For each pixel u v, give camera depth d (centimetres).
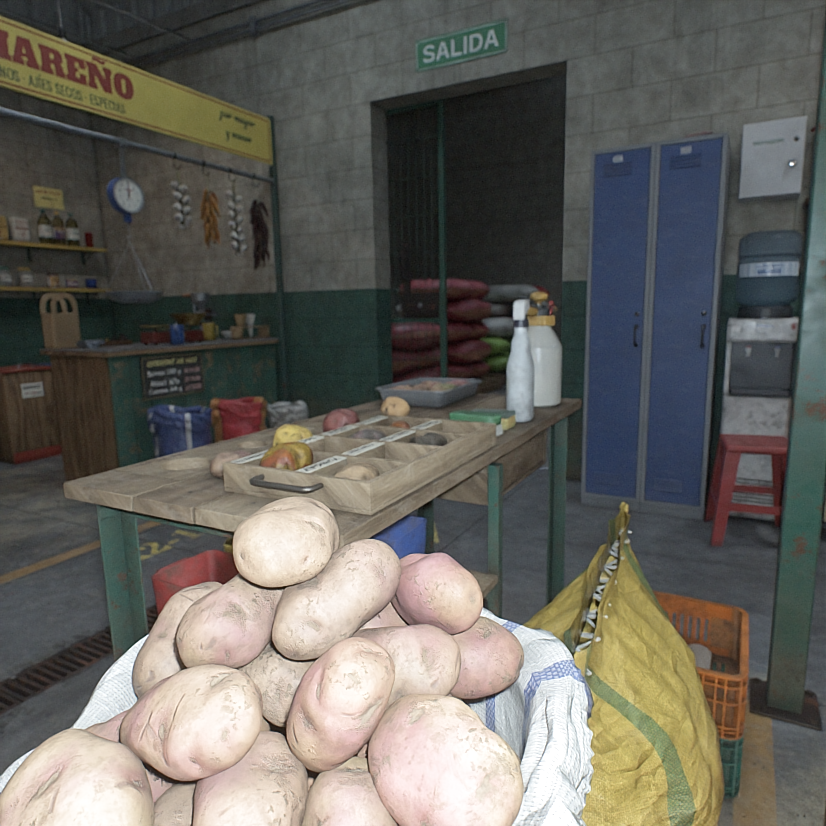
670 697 68.8
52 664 185.6
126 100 326.6
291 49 418.3
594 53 328.6
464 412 124.1
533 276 1089.9
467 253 1142.2
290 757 32.5
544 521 301.3
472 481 132.0
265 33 426.2
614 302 301.0
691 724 68.6
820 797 130.3
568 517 306.4
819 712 156.2
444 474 93.4
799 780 135.1
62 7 506.3
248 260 466.5
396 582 41.2
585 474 322.0
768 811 127.0
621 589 81.3
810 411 144.0
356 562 39.6
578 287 352.4
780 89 292.5
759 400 286.1
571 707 37.9
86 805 27.8
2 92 461.6
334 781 31.3
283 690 39.6
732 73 300.6
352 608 38.0
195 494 85.5
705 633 196.1
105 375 341.7
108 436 349.3
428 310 425.5
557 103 1023.5
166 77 476.2
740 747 127.9
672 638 80.2
